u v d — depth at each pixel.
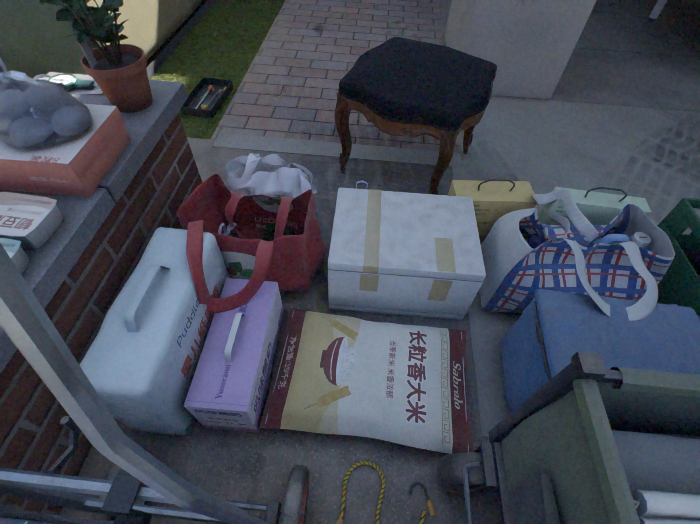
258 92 1.899
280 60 2.114
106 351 0.737
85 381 0.227
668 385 0.466
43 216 0.700
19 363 0.681
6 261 0.169
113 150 0.861
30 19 1.490
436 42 2.318
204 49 2.160
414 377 0.928
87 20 0.837
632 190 1.527
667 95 1.999
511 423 0.650
